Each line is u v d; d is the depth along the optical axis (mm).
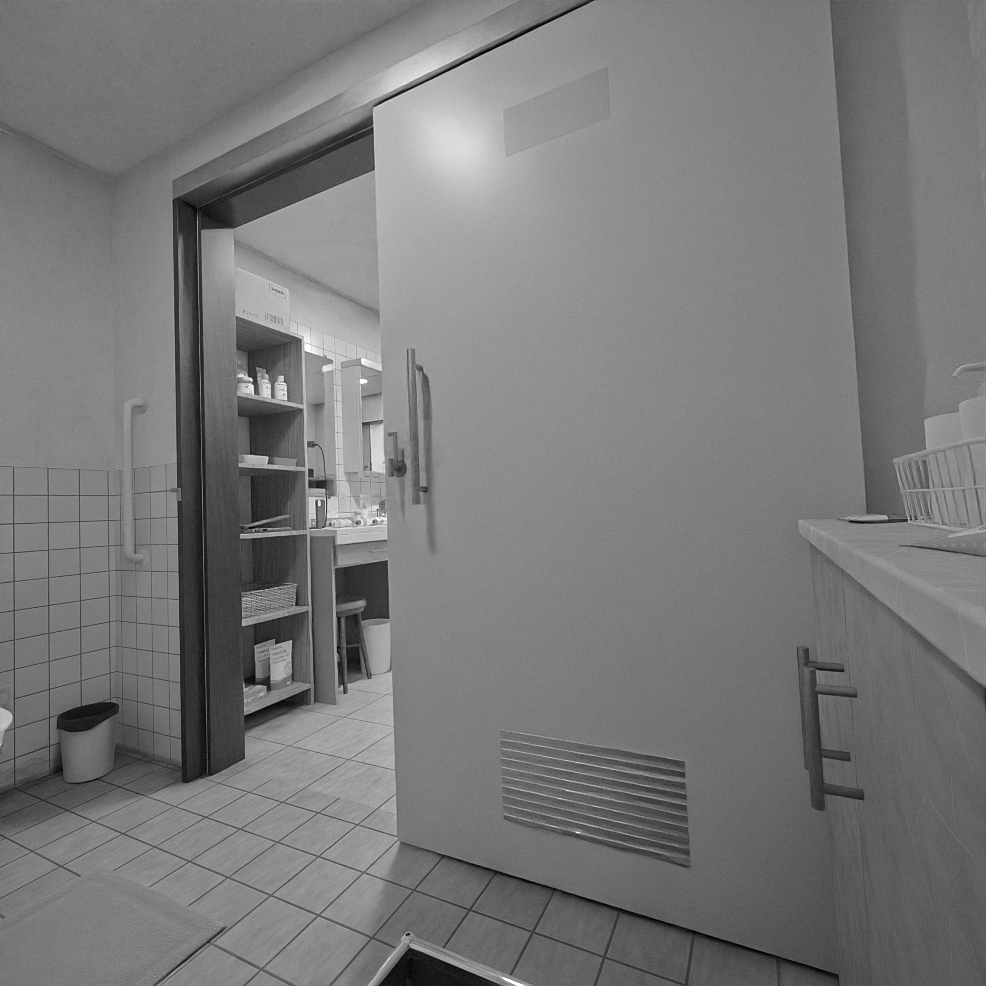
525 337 1259
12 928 1153
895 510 977
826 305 982
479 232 1322
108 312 2152
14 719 1805
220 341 1950
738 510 1043
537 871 1219
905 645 315
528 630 1241
